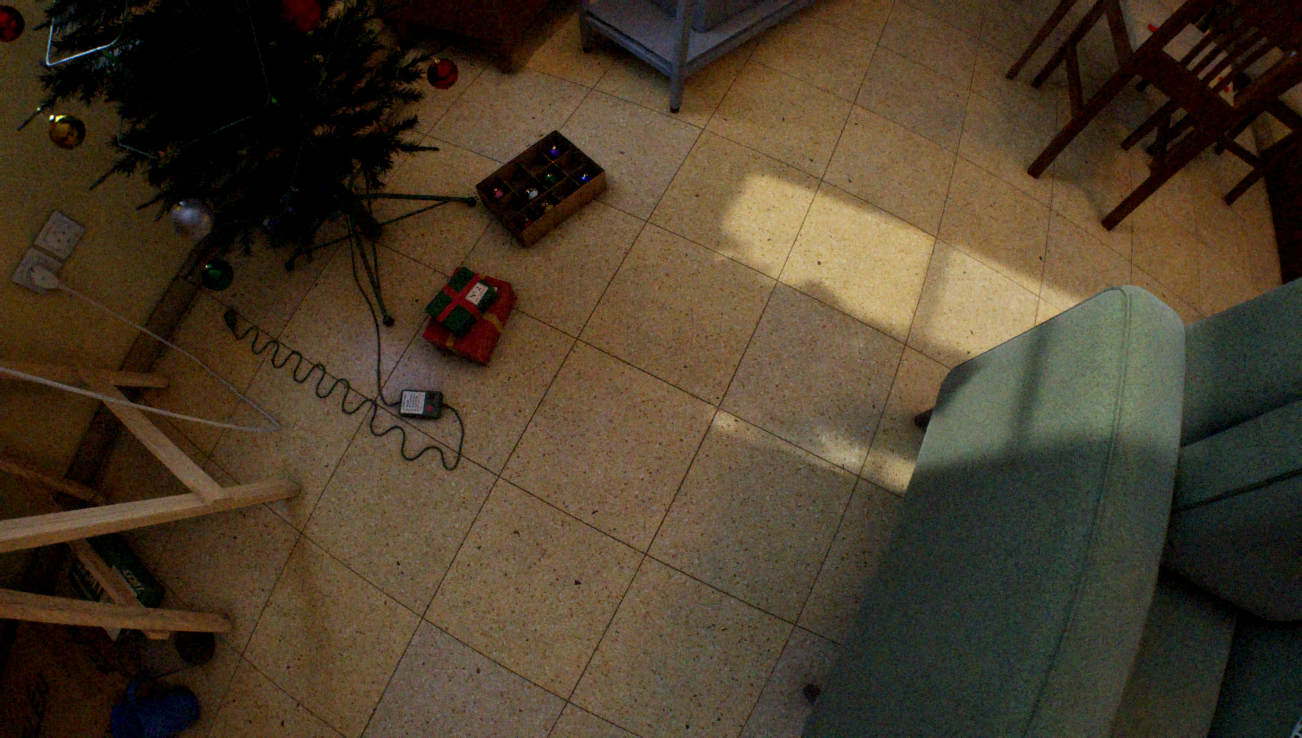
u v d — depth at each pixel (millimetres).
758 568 933
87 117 650
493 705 856
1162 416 405
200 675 840
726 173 1176
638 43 1134
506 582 923
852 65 1300
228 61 500
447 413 1012
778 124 1224
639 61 1284
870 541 945
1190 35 807
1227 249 1177
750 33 1154
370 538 940
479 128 1215
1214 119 765
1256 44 853
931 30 1371
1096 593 363
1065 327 548
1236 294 1128
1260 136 1333
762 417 1014
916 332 1068
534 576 927
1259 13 530
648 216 1140
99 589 797
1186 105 793
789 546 944
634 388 1029
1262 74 778
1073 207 1185
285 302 1081
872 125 1234
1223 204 1234
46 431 796
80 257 759
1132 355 433
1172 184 1240
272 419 997
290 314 1072
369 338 1056
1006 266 1122
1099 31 1461
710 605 914
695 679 875
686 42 1008
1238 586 399
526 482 976
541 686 869
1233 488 341
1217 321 403
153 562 904
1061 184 1206
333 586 910
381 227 1109
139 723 713
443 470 980
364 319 1068
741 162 1186
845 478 980
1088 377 470
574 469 984
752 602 915
